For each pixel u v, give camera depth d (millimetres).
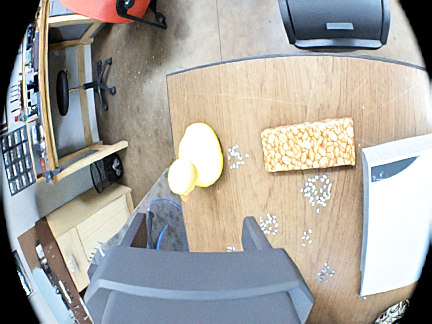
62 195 1605
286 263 88
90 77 1813
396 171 138
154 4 1129
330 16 375
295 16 419
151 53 1290
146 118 1469
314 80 209
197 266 84
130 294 67
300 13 407
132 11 820
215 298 72
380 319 199
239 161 290
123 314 58
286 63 222
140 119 1511
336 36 420
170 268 81
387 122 169
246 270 84
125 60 1456
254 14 885
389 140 172
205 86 288
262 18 871
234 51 996
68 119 1636
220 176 314
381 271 163
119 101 1618
